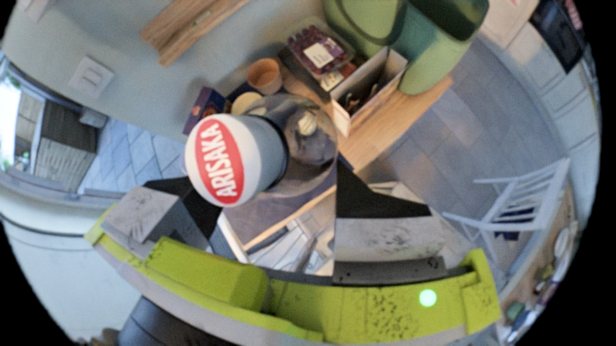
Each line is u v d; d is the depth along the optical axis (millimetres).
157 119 481
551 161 735
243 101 463
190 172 61
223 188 57
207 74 485
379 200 69
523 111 986
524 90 1019
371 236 52
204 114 420
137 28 274
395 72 354
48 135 1228
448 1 276
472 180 1017
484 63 1215
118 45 268
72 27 164
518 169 894
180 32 330
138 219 61
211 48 431
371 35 380
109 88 314
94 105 307
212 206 99
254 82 535
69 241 423
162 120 496
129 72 328
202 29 311
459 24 286
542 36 519
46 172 1331
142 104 411
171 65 393
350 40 468
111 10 209
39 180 459
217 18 312
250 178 55
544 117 851
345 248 50
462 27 282
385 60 350
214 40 418
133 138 1925
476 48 1273
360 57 506
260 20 450
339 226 57
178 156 1657
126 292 551
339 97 338
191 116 414
